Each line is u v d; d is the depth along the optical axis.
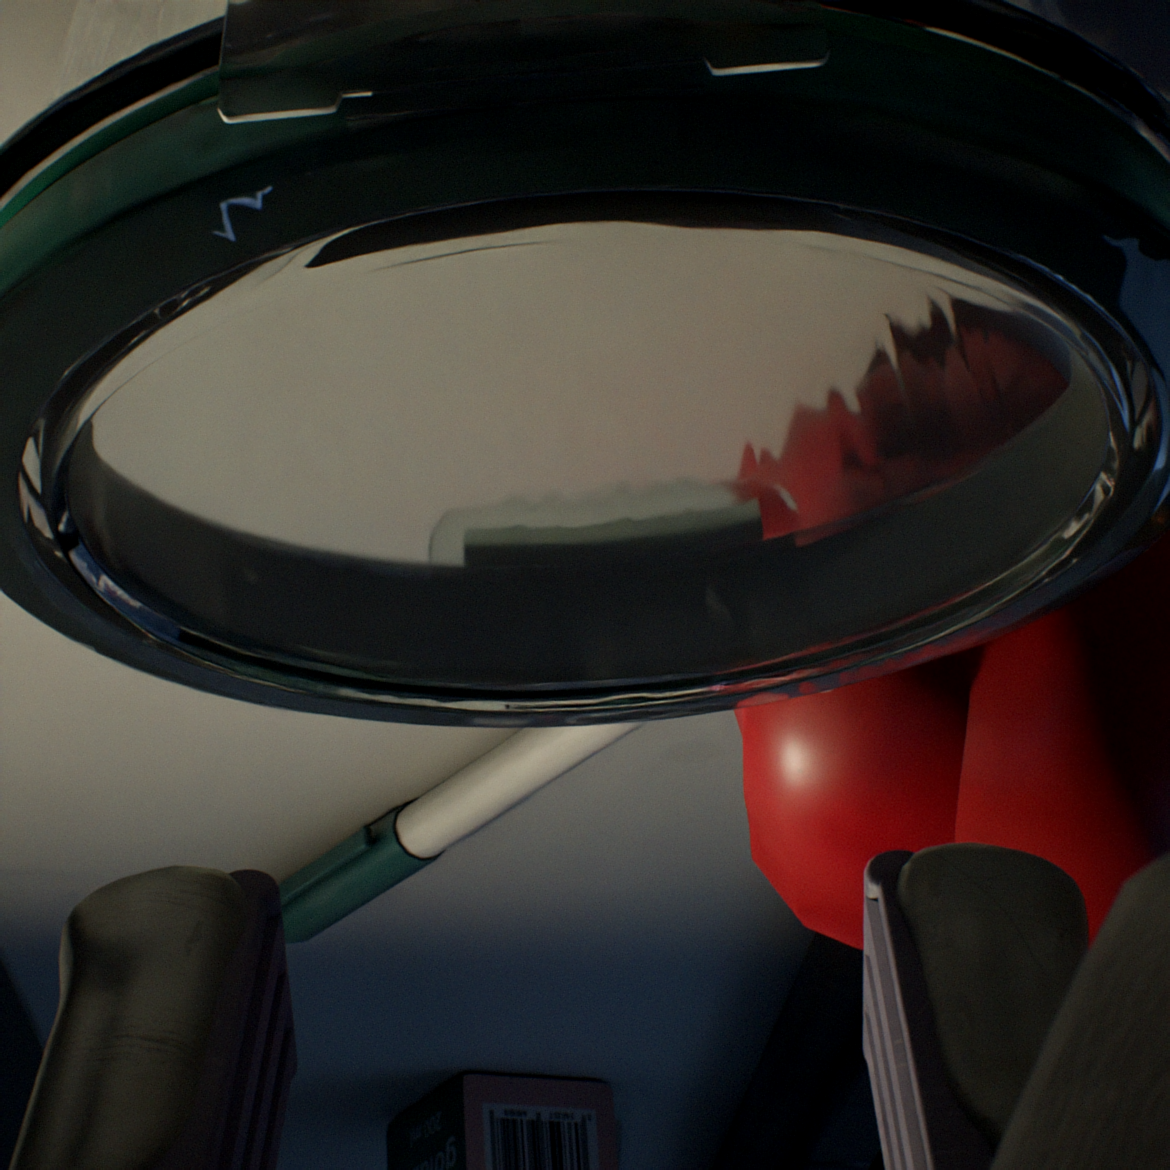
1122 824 0.356
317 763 0.505
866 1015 0.199
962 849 0.194
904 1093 0.178
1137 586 0.348
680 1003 0.642
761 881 0.573
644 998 0.637
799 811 0.366
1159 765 0.353
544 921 0.587
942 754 0.355
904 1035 0.181
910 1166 0.174
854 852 0.368
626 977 0.623
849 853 0.369
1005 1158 0.055
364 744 0.499
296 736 0.494
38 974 0.599
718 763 0.516
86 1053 0.181
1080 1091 0.052
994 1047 0.177
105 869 0.546
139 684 0.471
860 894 0.378
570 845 0.549
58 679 0.467
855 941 0.393
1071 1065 0.054
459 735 0.497
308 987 0.617
